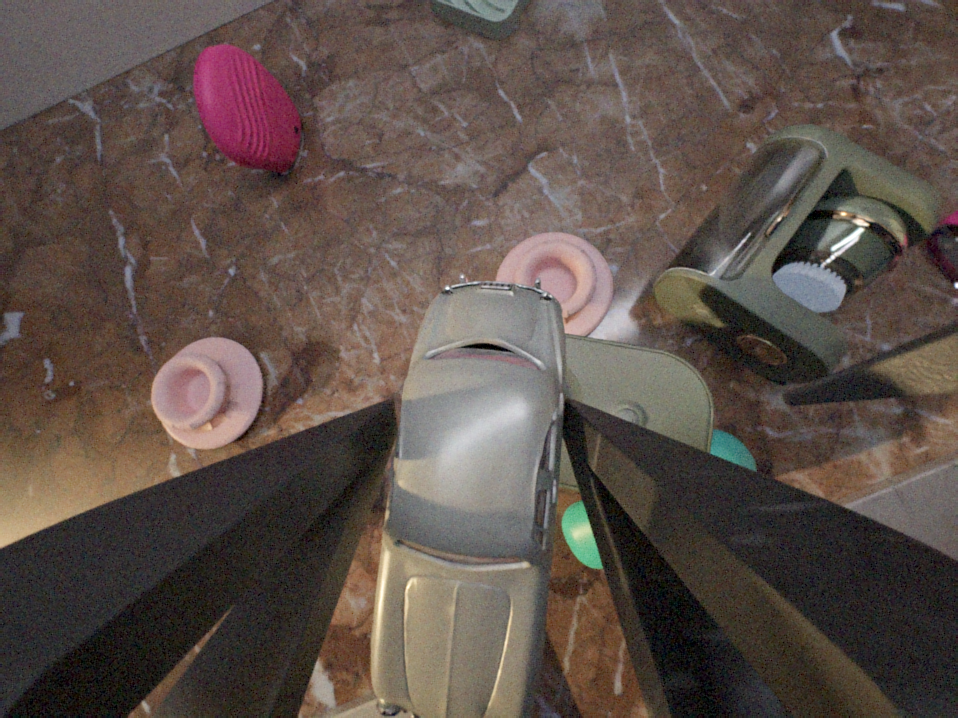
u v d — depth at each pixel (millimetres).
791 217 267
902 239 265
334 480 68
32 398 388
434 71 397
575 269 327
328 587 68
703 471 56
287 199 392
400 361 359
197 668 57
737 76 367
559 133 375
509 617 82
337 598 72
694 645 59
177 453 367
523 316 97
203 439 353
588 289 315
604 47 383
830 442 318
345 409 358
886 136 347
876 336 325
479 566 82
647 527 57
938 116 345
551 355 93
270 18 424
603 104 375
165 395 340
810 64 362
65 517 368
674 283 295
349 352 365
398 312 366
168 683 340
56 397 386
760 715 53
